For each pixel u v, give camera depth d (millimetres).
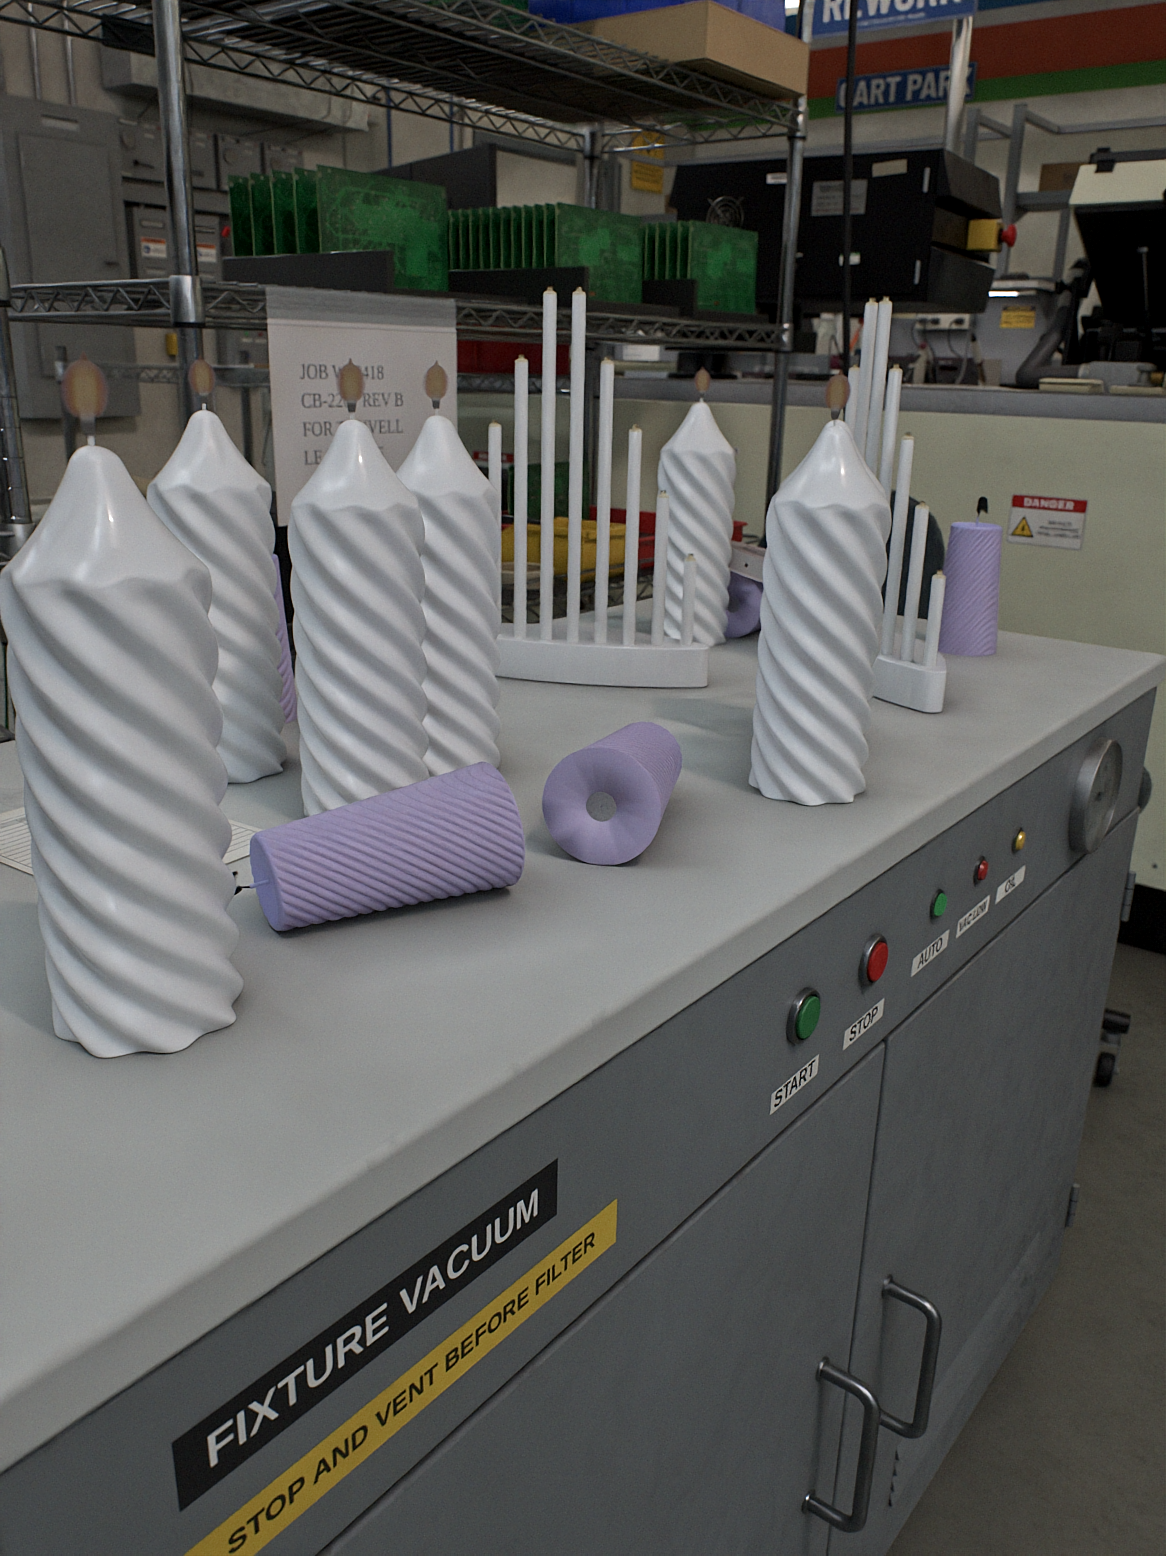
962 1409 1101
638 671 940
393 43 1623
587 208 1719
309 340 1310
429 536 665
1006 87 7099
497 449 923
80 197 4995
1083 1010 1141
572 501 915
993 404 2128
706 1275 600
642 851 601
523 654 952
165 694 403
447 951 516
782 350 2091
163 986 427
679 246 1858
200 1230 347
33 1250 337
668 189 8266
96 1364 312
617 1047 483
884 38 7450
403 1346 417
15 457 1074
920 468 2204
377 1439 416
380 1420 415
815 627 668
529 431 2726
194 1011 435
